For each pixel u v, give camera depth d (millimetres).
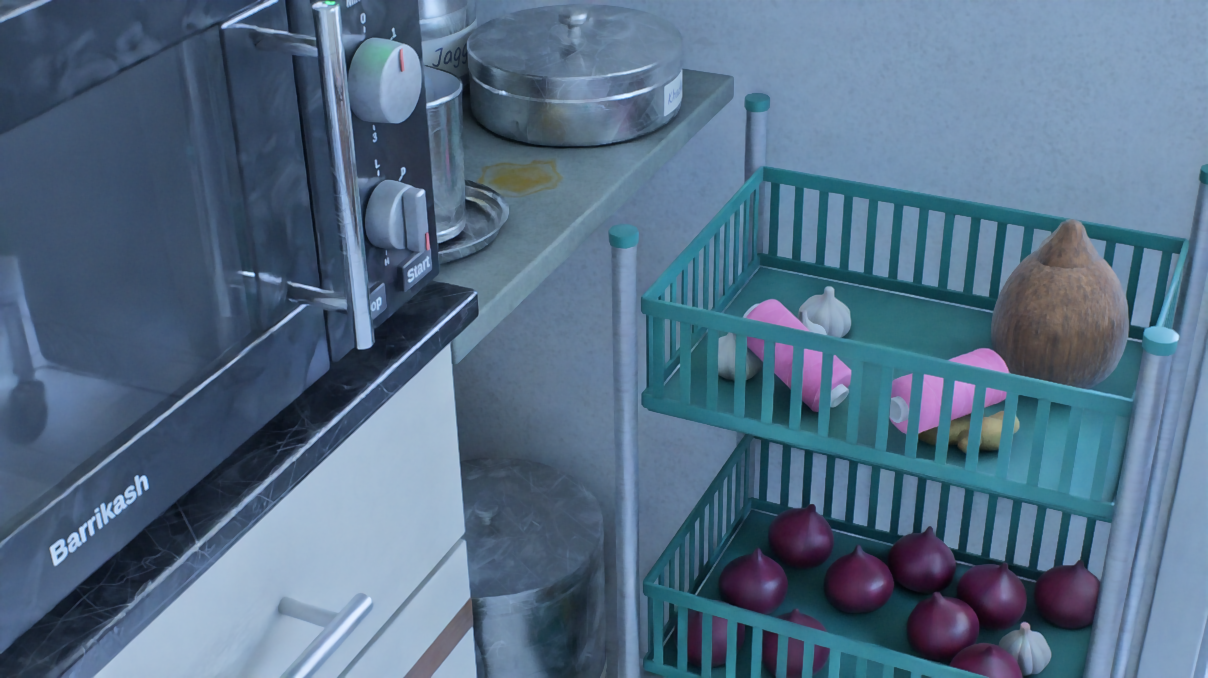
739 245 1487
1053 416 1206
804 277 1404
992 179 1346
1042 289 1179
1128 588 1422
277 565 826
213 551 736
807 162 1415
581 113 1229
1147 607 1483
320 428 804
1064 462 1089
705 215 1488
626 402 1210
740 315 1348
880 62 1339
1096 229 1270
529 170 1213
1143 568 1407
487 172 1211
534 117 1236
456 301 914
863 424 1201
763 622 1279
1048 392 1068
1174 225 1296
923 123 1349
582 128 1235
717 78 1370
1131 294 1284
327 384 839
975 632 1351
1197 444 1365
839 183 1350
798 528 1460
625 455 1235
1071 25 1255
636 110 1243
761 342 1214
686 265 1247
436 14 1284
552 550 1566
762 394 1173
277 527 819
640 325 1582
